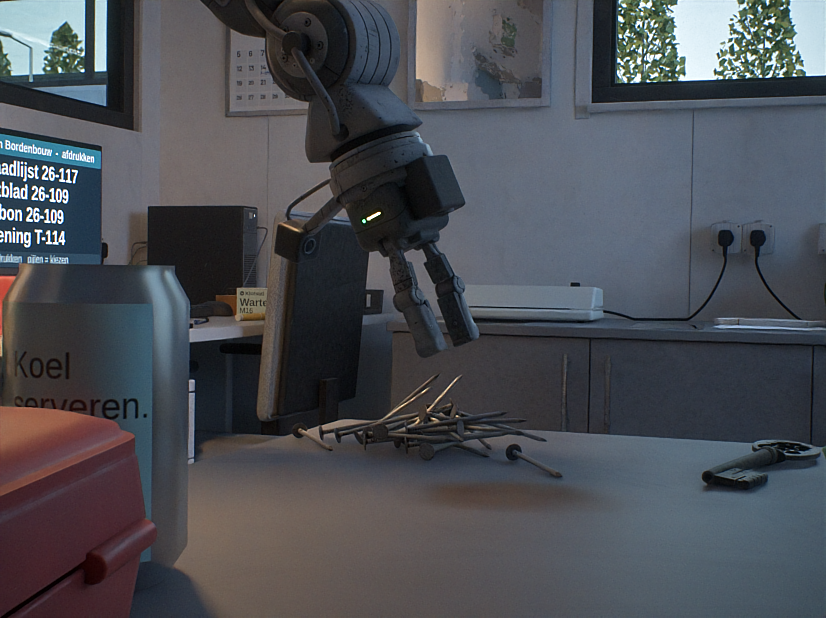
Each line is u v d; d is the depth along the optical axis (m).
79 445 0.291
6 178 2.656
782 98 2.967
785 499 0.614
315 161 0.773
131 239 3.456
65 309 0.403
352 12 0.747
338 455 0.739
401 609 0.404
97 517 0.291
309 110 0.767
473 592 0.427
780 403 2.468
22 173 2.708
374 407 3.381
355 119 0.749
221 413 3.391
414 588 0.431
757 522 0.556
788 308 2.951
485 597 0.420
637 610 0.407
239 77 3.487
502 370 2.664
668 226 3.097
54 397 0.405
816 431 2.446
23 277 0.417
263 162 3.477
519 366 2.650
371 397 3.383
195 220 3.333
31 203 2.741
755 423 2.486
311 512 0.563
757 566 0.471
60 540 0.267
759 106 2.999
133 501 0.318
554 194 3.194
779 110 2.999
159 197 3.595
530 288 2.877
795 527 0.546
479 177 3.262
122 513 0.308
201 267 3.330
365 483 0.643
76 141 2.905
